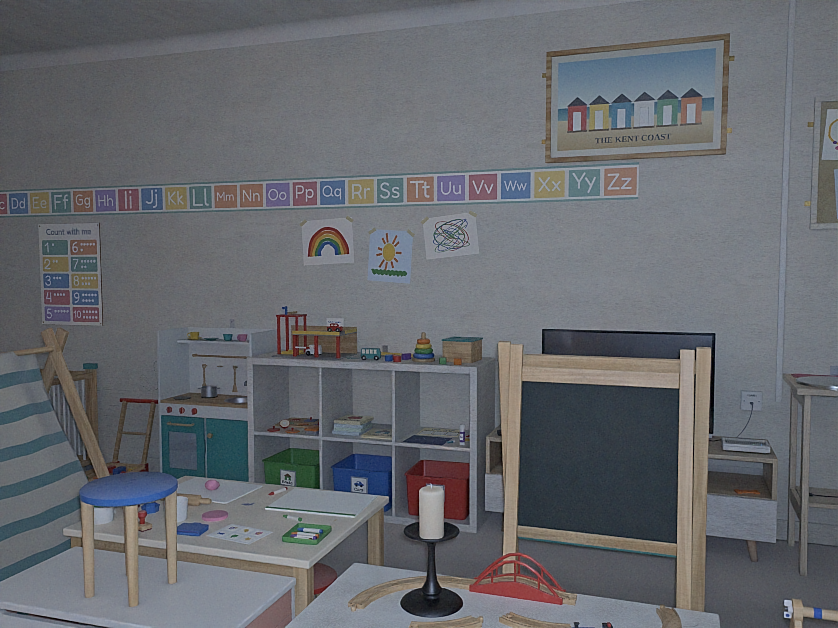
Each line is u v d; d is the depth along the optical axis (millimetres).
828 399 3306
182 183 4318
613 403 2029
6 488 2445
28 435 2581
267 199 4145
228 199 4226
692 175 3425
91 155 4512
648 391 1990
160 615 1705
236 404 3982
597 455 2080
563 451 2110
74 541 2192
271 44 4075
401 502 3674
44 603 1772
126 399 4436
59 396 4629
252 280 4210
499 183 3716
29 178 4676
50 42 4324
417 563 3122
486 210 3747
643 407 2005
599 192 3563
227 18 3890
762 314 3369
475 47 3712
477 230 3769
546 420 2103
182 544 2054
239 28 4053
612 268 3567
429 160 3827
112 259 4513
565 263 3637
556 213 3635
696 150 3393
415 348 3629
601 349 3336
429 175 3832
